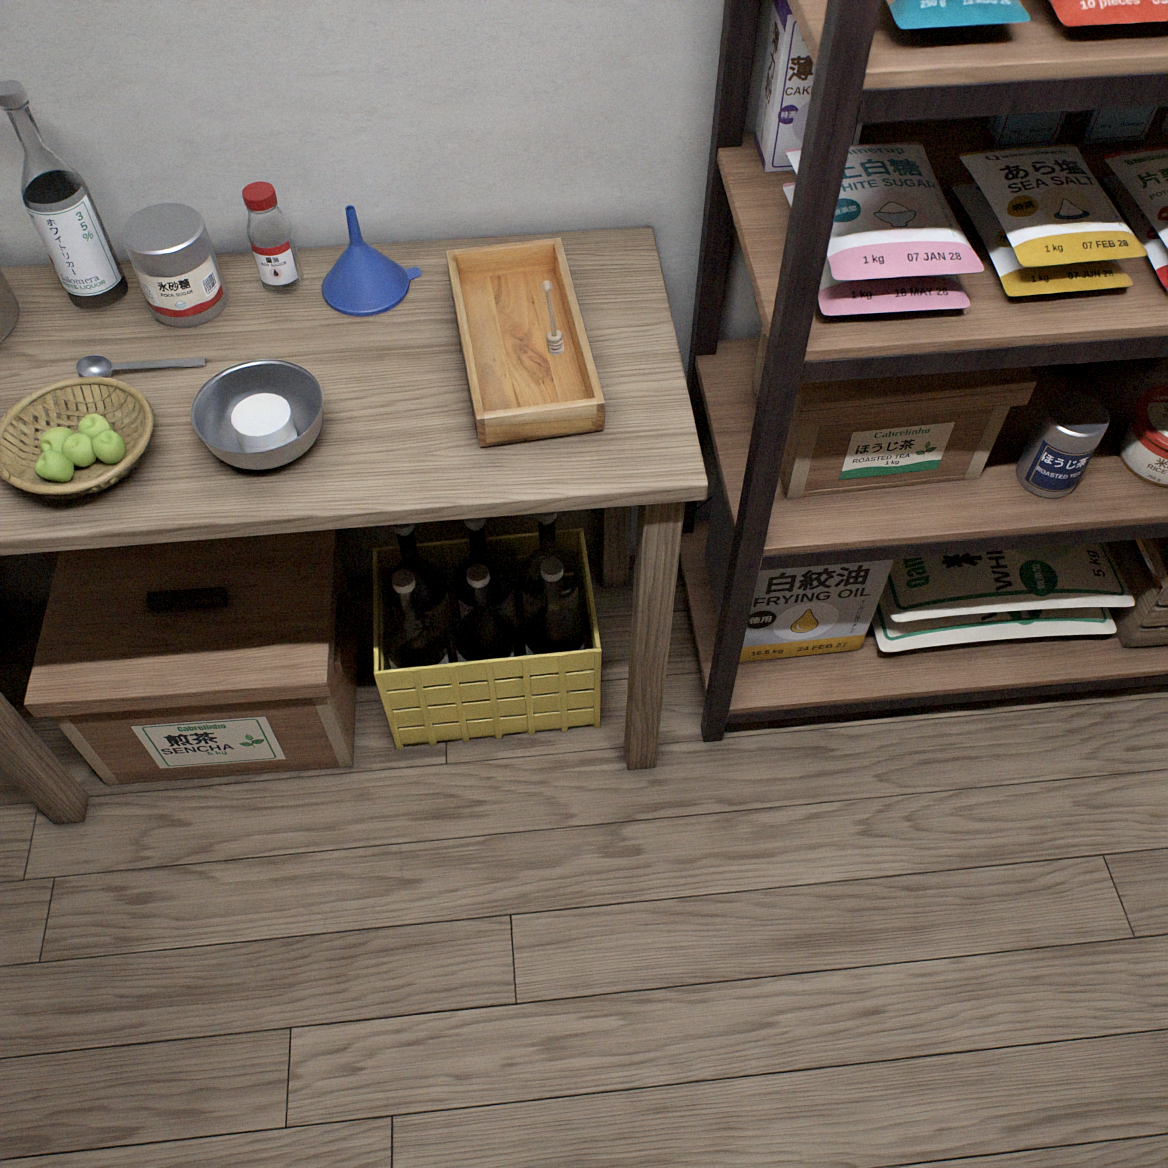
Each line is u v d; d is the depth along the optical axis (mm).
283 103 1365
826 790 1910
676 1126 1605
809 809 1889
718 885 1812
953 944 1758
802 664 1927
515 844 1852
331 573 1788
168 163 1414
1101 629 1921
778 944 1757
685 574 2038
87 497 1273
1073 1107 1621
